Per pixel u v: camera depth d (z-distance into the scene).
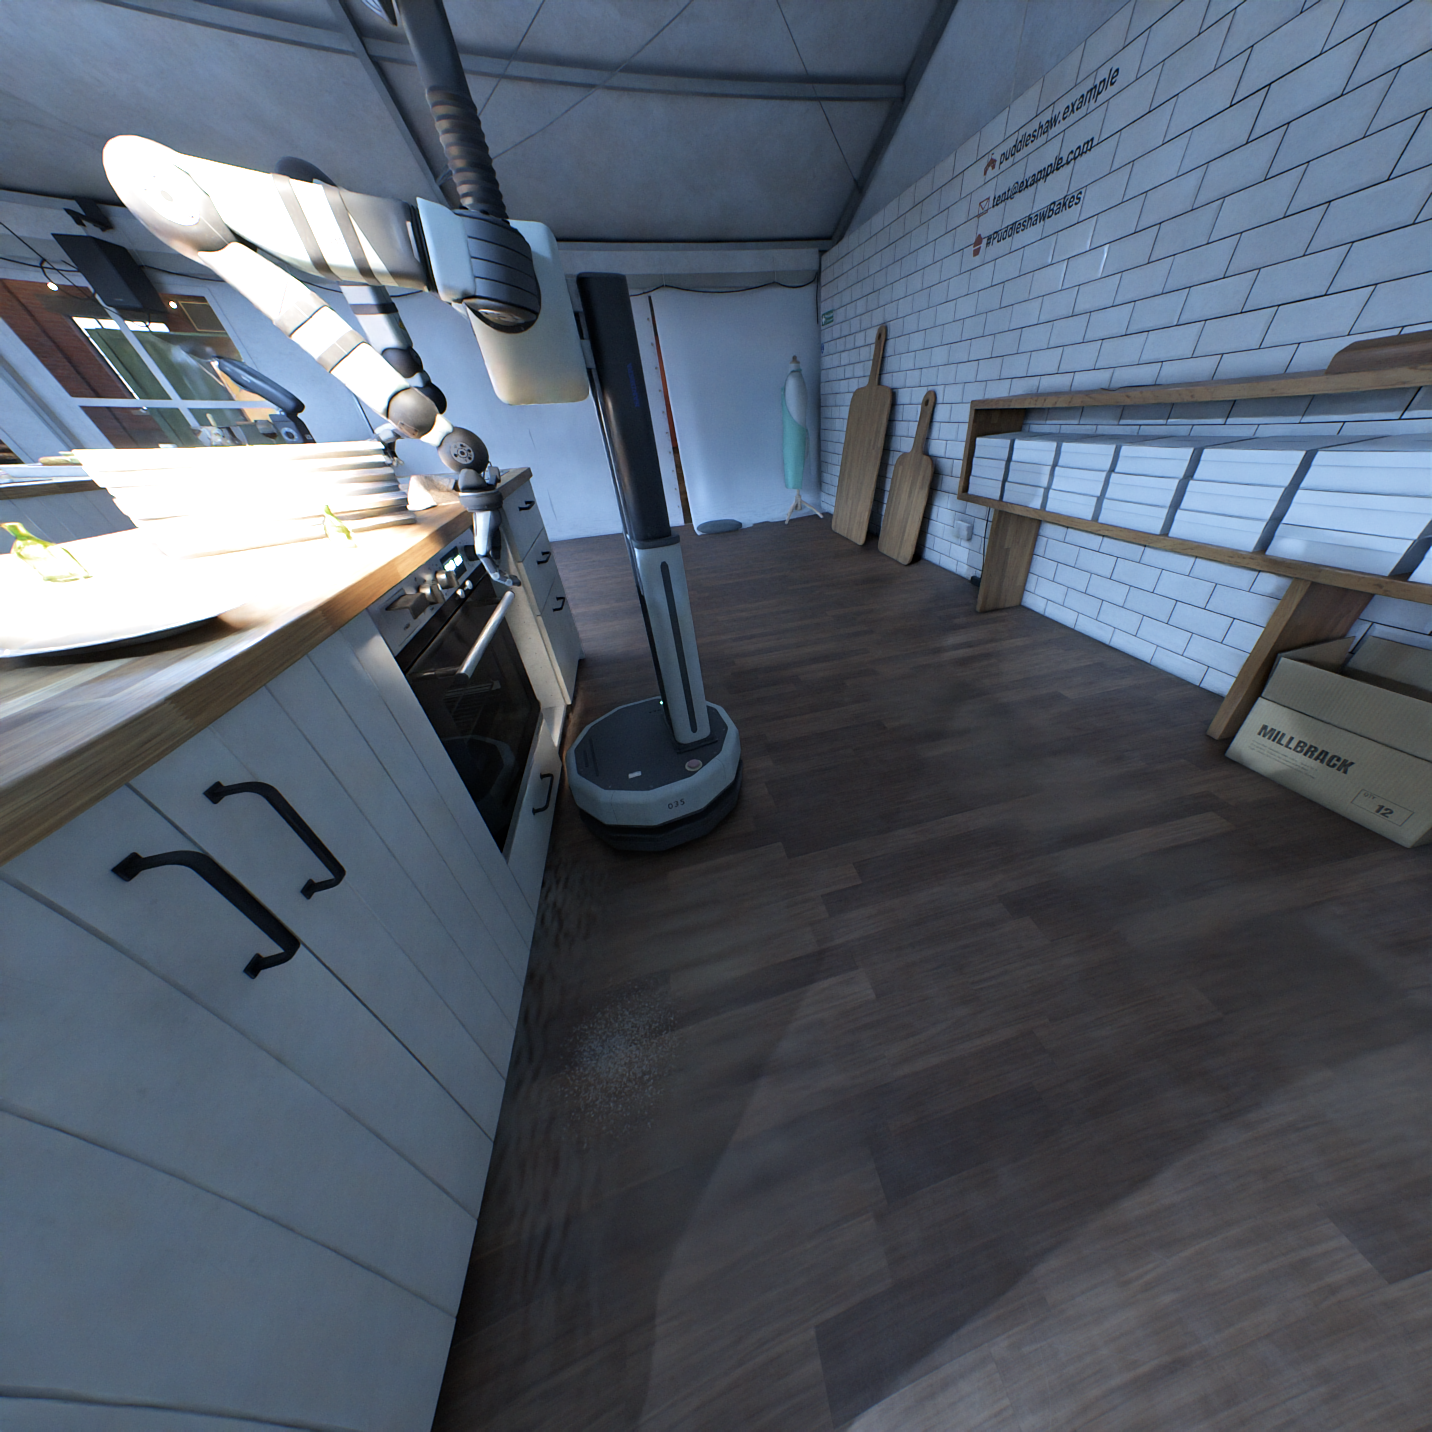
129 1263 0.374
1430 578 1.185
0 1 2.556
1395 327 1.372
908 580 3.211
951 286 2.826
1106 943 1.099
